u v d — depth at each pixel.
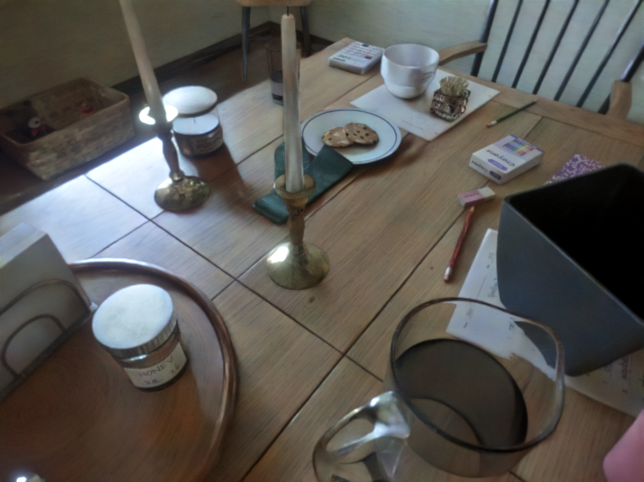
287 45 0.403
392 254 0.652
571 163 0.795
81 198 0.734
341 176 0.774
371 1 2.540
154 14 2.415
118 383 0.471
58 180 1.970
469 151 0.840
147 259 0.641
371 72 1.070
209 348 0.500
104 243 0.663
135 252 0.651
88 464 0.416
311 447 0.461
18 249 0.432
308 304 0.587
